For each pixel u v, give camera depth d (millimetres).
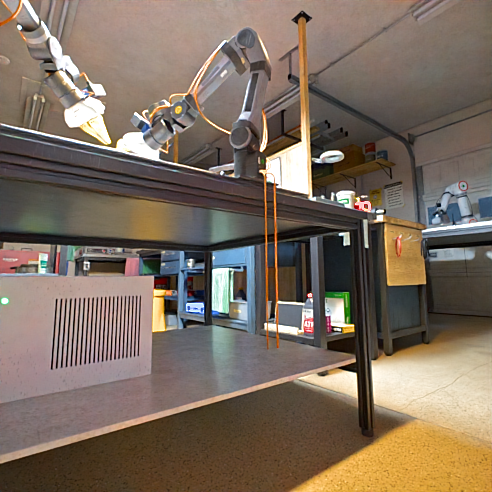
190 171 698
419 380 1512
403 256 2208
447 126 4402
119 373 833
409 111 4323
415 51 3177
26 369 715
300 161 2609
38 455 898
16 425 577
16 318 714
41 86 3623
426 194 4526
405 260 2220
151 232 1325
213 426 1063
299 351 1138
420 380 1512
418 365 1770
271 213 826
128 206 857
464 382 1475
